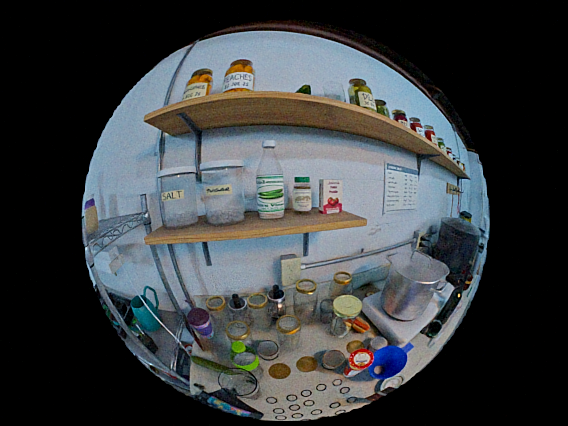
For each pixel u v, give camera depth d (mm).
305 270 621
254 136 457
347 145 530
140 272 464
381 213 642
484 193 700
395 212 655
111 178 334
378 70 449
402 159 602
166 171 289
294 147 493
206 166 314
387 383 166
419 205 709
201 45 247
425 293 312
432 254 874
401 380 139
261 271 580
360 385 213
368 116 323
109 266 243
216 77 358
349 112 321
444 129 662
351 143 531
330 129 489
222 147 444
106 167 305
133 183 383
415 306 332
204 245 498
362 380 232
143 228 434
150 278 482
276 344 398
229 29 210
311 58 396
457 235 463
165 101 317
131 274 451
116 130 270
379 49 360
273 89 420
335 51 390
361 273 683
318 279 649
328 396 201
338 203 456
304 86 266
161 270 445
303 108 324
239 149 458
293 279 554
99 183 302
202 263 522
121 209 386
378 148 560
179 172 307
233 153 457
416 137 374
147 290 488
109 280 406
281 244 569
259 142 466
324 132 500
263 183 374
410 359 224
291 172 513
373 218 637
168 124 283
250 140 458
